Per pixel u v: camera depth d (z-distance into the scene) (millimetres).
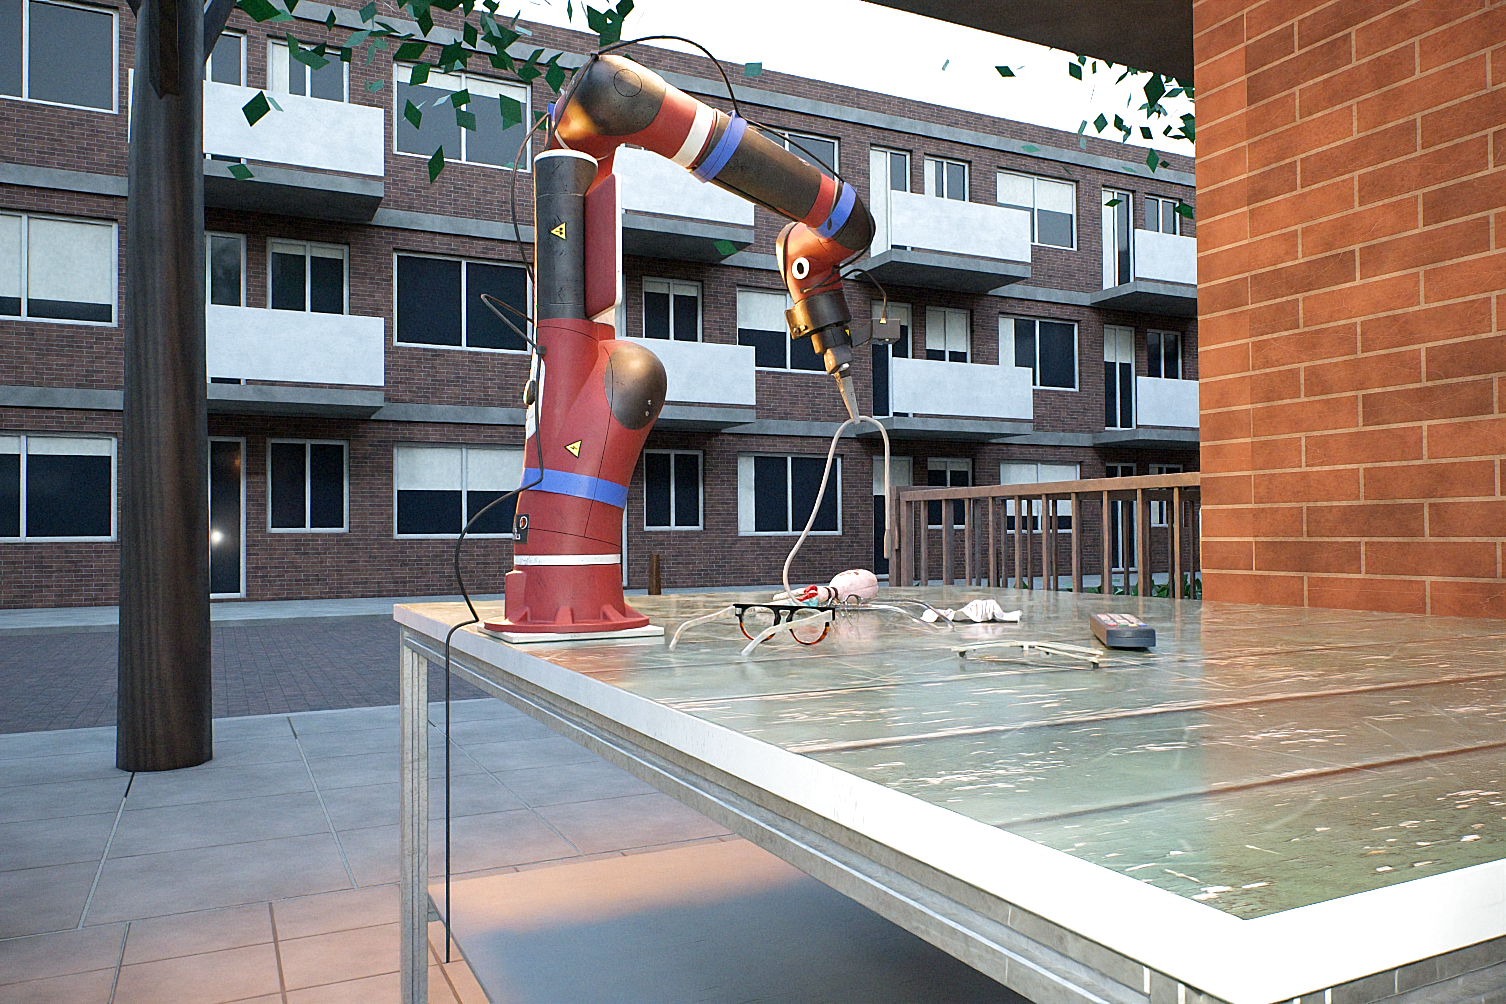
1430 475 1750
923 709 785
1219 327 2119
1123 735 680
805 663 1068
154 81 4226
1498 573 1657
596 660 1107
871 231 1653
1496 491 1660
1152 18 3643
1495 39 1662
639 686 915
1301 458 1958
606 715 938
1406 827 466
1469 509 1695
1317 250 1930
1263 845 441
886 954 1705
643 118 1465
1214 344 2129
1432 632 1334
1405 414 1787
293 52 6748
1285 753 621
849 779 579
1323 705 789
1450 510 1721
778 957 1697
